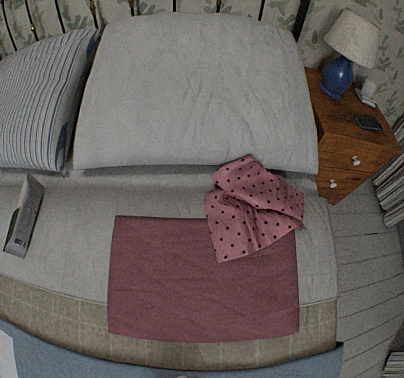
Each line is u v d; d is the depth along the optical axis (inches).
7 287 12.96
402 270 35.95
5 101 14.82
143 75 14.53
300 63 16.03
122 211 16.77
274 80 15.04
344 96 24.84
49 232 15.50
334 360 11.02
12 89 14.88
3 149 14.54
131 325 12.71
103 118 14.41
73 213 16.42
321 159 26.20
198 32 15.08
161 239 15.68
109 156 15.60
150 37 14.72
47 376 9.42
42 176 18.56
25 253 14.33
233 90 14.98
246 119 14.98
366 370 24.88
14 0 10.86
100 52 15.26
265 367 11.55
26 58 14.95
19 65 14.78
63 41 15.72
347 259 38.15
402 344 25.63
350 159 25.50
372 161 25.24
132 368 11.24
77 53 16.27
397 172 35.18
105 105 14.39
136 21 15.09
